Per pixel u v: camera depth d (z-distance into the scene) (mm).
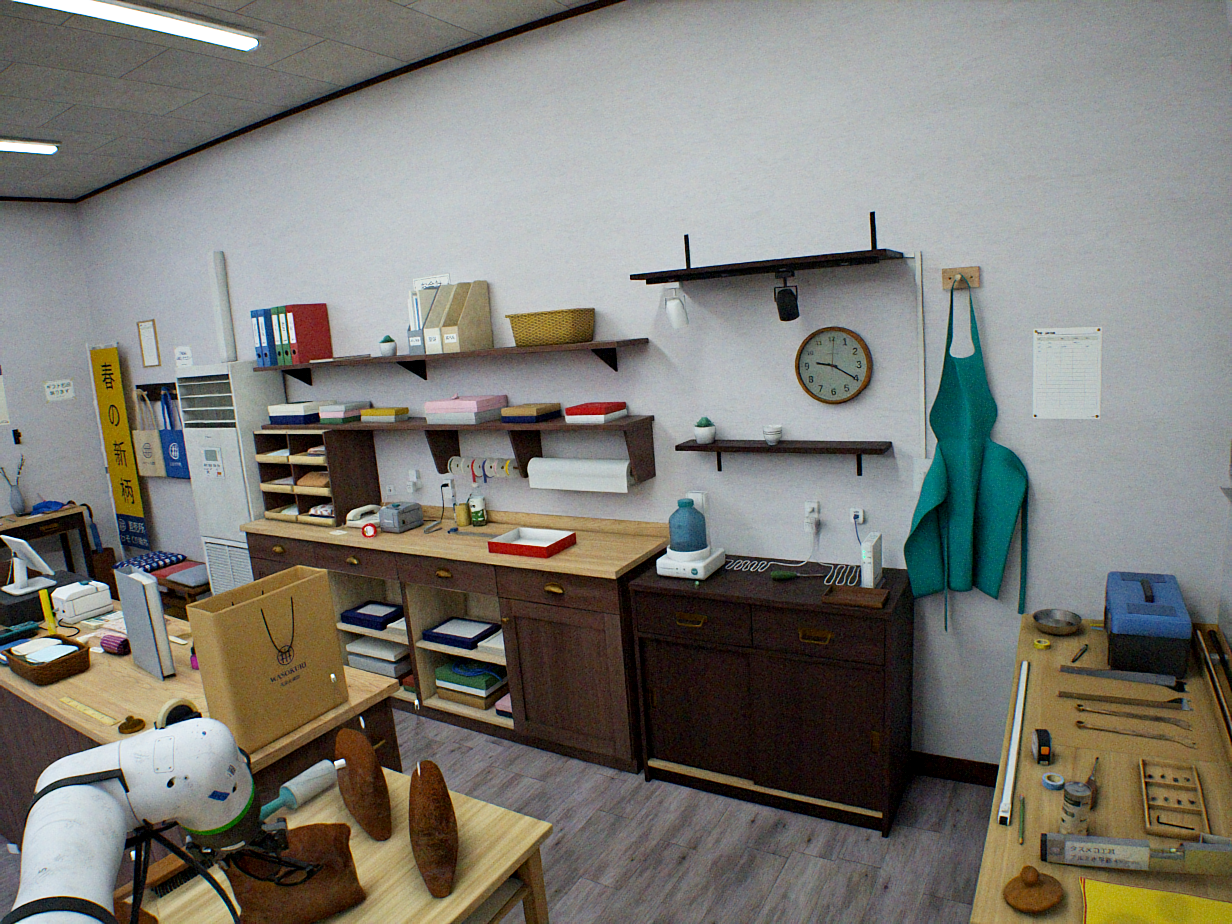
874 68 2517
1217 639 2116
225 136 4294
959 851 2418
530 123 3248
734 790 2852
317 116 3893
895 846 2488
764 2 2658
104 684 2128
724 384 3020
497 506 3733
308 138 3955
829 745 2590
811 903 2273
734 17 2723
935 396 2623
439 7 2900
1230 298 2110
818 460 2881
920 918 2150
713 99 2825
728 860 2515
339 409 3874
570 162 3185
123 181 4948
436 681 3650
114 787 785
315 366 3844
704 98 2842
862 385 2706
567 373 3386
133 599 2161
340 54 3280
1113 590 2160
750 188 2820
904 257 2579
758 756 2742
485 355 3268
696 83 2846
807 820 2684
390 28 3055
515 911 2349
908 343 2637
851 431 2797
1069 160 2272
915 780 2845
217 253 4460
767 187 2787
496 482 3709
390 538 3595
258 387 4230
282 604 1795
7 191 4803
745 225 2857
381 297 3879
